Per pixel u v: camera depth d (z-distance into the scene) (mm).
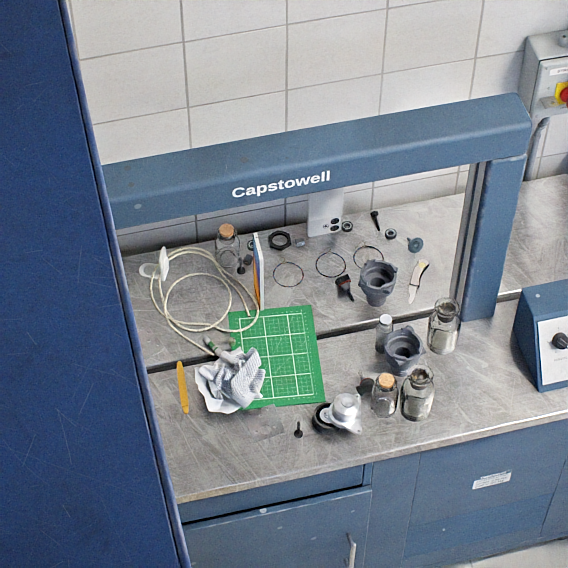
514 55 2812
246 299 2898
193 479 2638
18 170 601
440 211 3046
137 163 2345
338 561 3049
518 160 2477
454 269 2819
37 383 533
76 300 558
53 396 530
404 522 3016
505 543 3248
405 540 3101
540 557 3385
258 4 2535
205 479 2638
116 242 577
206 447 2681
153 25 2512
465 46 2756
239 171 2335
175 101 2681
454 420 2719
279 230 3002
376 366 2797
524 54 2803
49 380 534
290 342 2829
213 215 2980
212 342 2817
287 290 2913
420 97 2844
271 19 2572
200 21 2533
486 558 3385
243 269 2938
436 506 2992
